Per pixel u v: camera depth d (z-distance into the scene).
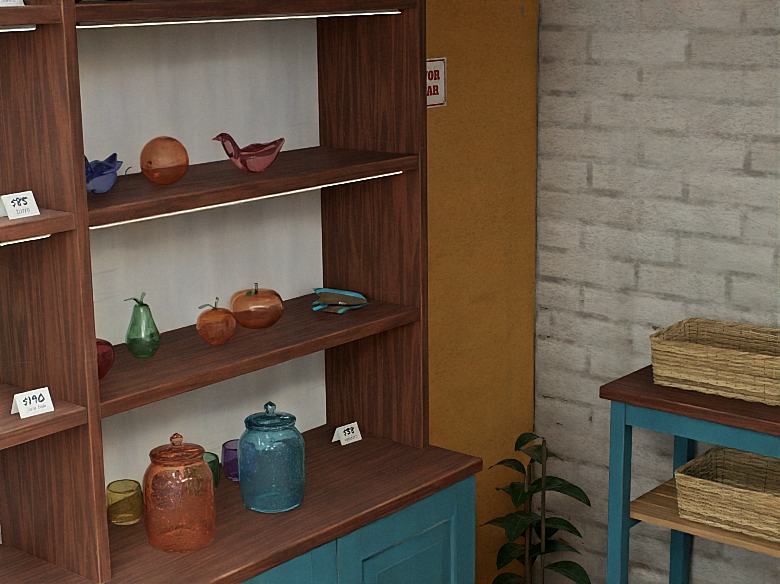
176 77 2.741
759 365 3.108
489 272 3.679
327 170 2.698
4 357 2.452
